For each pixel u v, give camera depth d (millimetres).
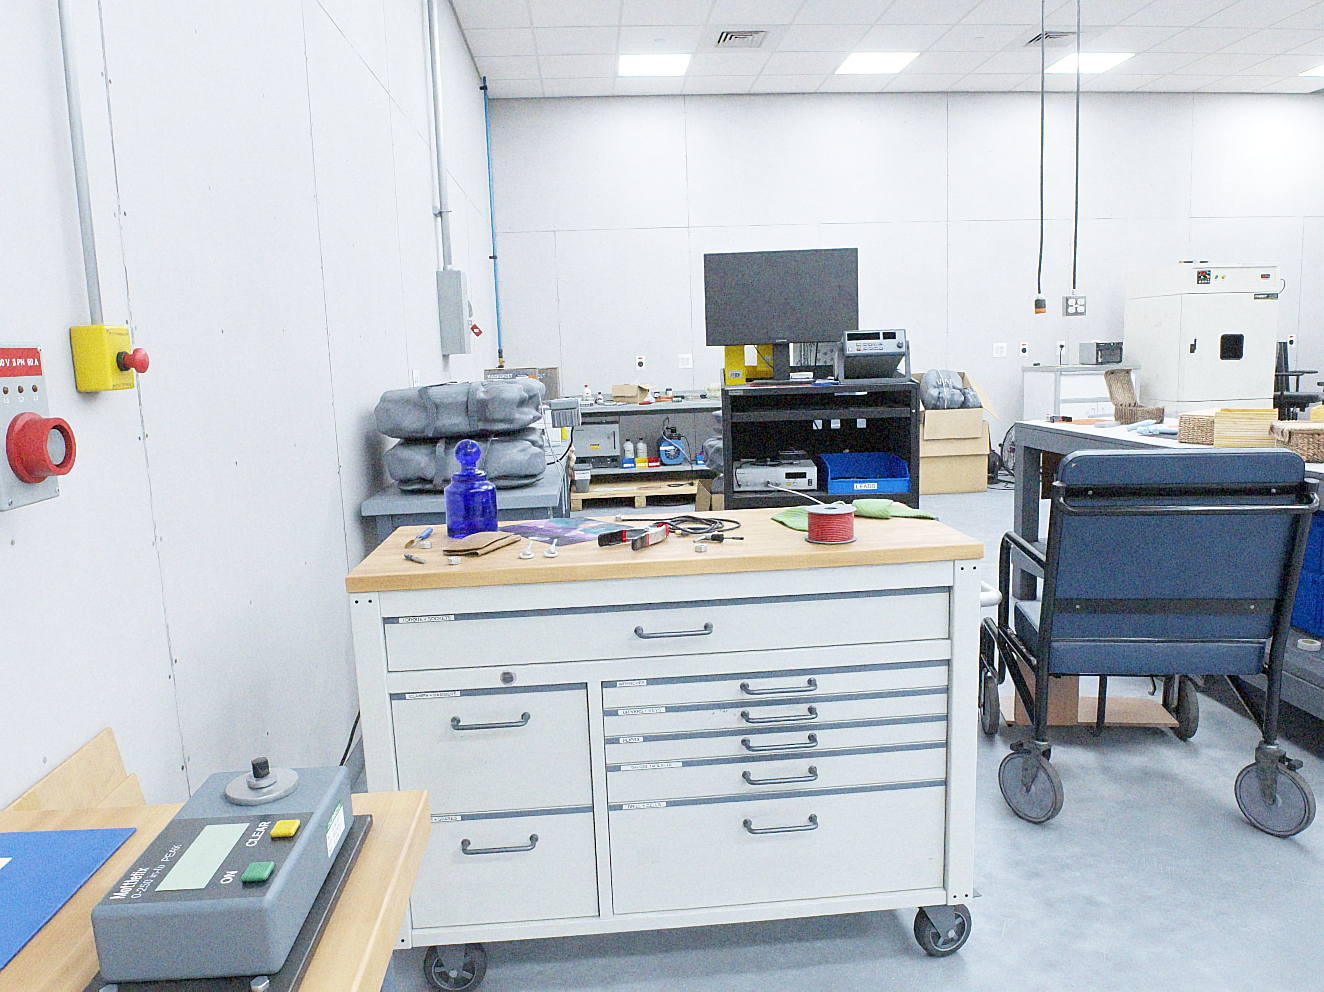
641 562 1661
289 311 2402
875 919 2035
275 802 661
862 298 8570
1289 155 8669
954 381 7516
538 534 1943
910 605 1737
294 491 2379
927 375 7578
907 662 1752
